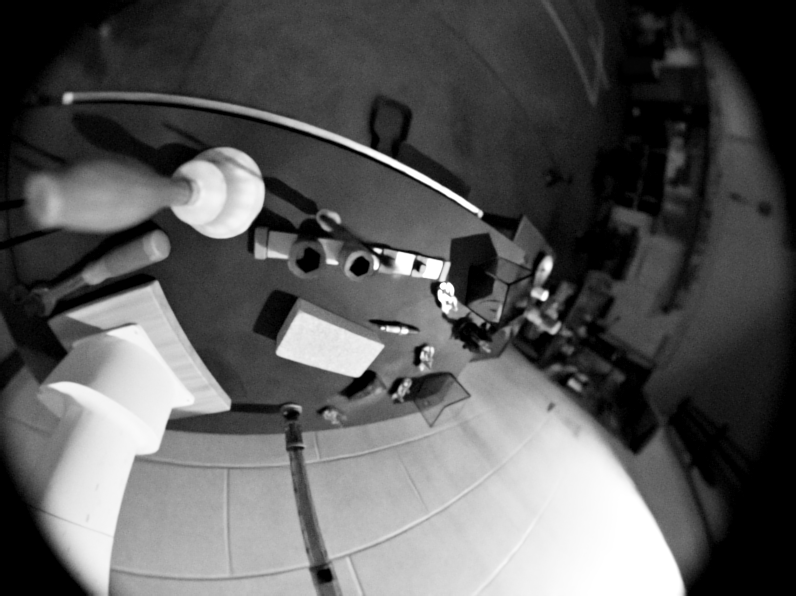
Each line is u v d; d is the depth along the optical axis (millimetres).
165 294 139
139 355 116
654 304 2333
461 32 720
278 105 684
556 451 545
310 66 633
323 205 178
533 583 132
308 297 214
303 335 197
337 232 61
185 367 160
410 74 820
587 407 911
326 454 379
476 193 1407
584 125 1597
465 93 982
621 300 3035
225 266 161
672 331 1904
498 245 308
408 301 278
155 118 72
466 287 318
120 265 89
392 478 372
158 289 128
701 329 1323
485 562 197
